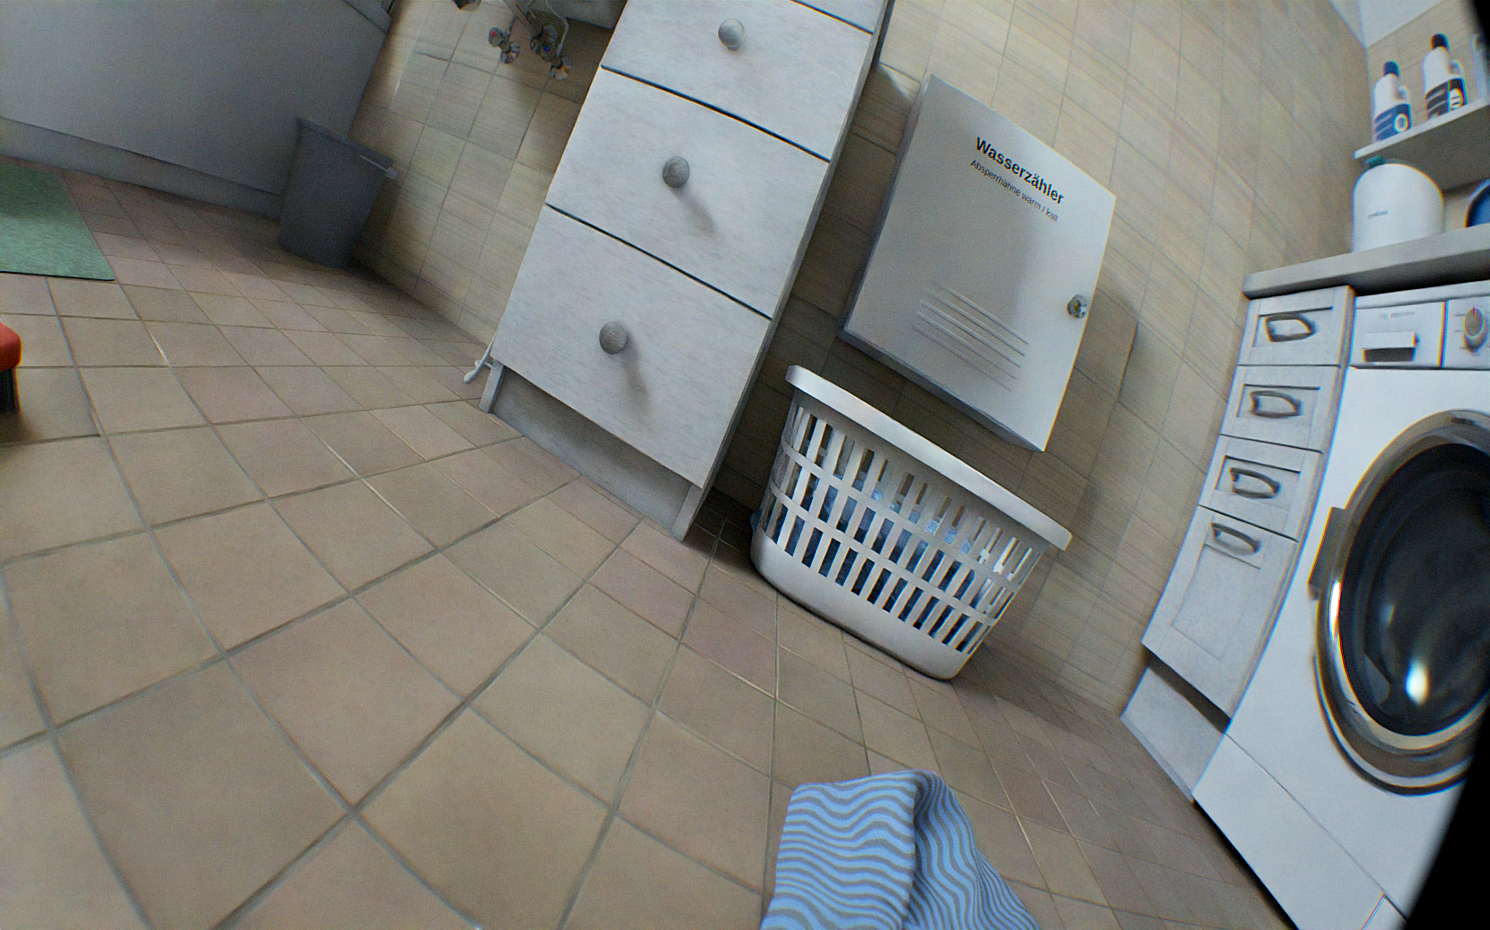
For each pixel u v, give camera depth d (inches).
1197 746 17.88
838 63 21.97
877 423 21.50
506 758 9.52
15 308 9.61
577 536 20.72
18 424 7.12
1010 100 30.67
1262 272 21.34
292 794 6.20
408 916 5.53
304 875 5.15
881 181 33.99
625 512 25.50
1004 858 10.92
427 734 9.03
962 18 31.42
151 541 8.28
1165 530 26.97
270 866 4.92
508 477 22.45
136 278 17.38
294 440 15.55
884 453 22.22
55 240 14.17
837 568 23.49
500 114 42.54
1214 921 6.58
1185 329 26.35
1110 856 11.21
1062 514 30.17
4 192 13.41
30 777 2.95
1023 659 30.85
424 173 44.90
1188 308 26.19
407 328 35.21
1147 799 15.82
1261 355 21.11
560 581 17.08
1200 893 8.33
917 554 23.97
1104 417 29.06
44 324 10.38
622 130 25.07
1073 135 29.14
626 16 24.91
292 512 12.51
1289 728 10.30
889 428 21.34
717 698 14.89
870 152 34.15
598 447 27.00
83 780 3.68
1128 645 27.77
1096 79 28.07
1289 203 21.03
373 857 6.11
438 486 18.53
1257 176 22.51
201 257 24.56
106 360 11.72
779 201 23.01
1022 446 28.94
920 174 28.21
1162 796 16.35
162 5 23.86
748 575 25.39
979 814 12.95
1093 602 29.07
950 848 10.30
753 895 8.44
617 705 12.73
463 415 26.25
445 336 38.67
